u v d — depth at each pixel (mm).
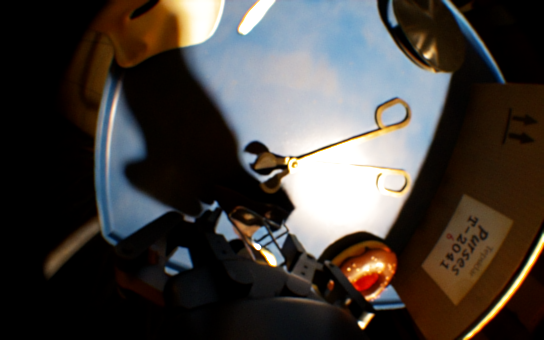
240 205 144
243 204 145
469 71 151
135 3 54
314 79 141
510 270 83
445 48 118
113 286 226
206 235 82
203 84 126
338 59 137
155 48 97
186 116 133
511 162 106
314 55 133
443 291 149
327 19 119
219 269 65
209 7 86
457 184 177
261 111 145
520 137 93
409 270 211
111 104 102
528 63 482
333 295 107
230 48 118
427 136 178
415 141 178
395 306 282
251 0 101
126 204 148
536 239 140
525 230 80
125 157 131
